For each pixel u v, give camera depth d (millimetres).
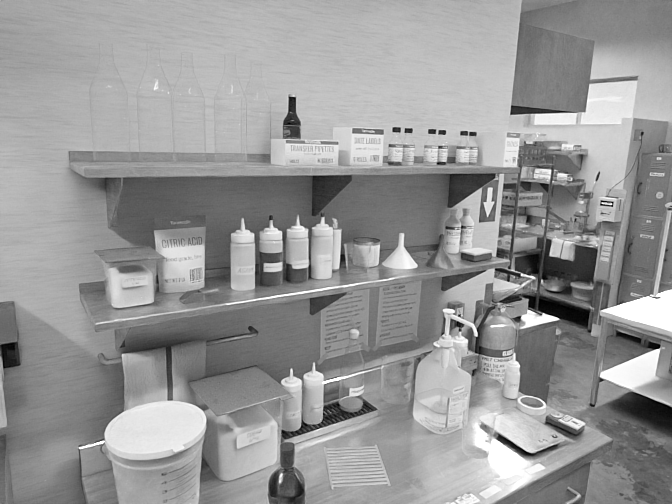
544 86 2334
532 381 2757
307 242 1473
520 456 1524
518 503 1404
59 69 1209
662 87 4894
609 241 4773
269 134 1533
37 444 1343
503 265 1848
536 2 5670
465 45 1891
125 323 1150
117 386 1429
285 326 1697
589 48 2461
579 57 2432
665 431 3355
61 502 1406
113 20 1250
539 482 1428
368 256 1678
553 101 2390
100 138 1285
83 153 1265
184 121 1390
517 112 2856
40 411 1332
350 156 1481
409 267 1698
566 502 1477
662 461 3029
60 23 1192
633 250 4799
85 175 1048
